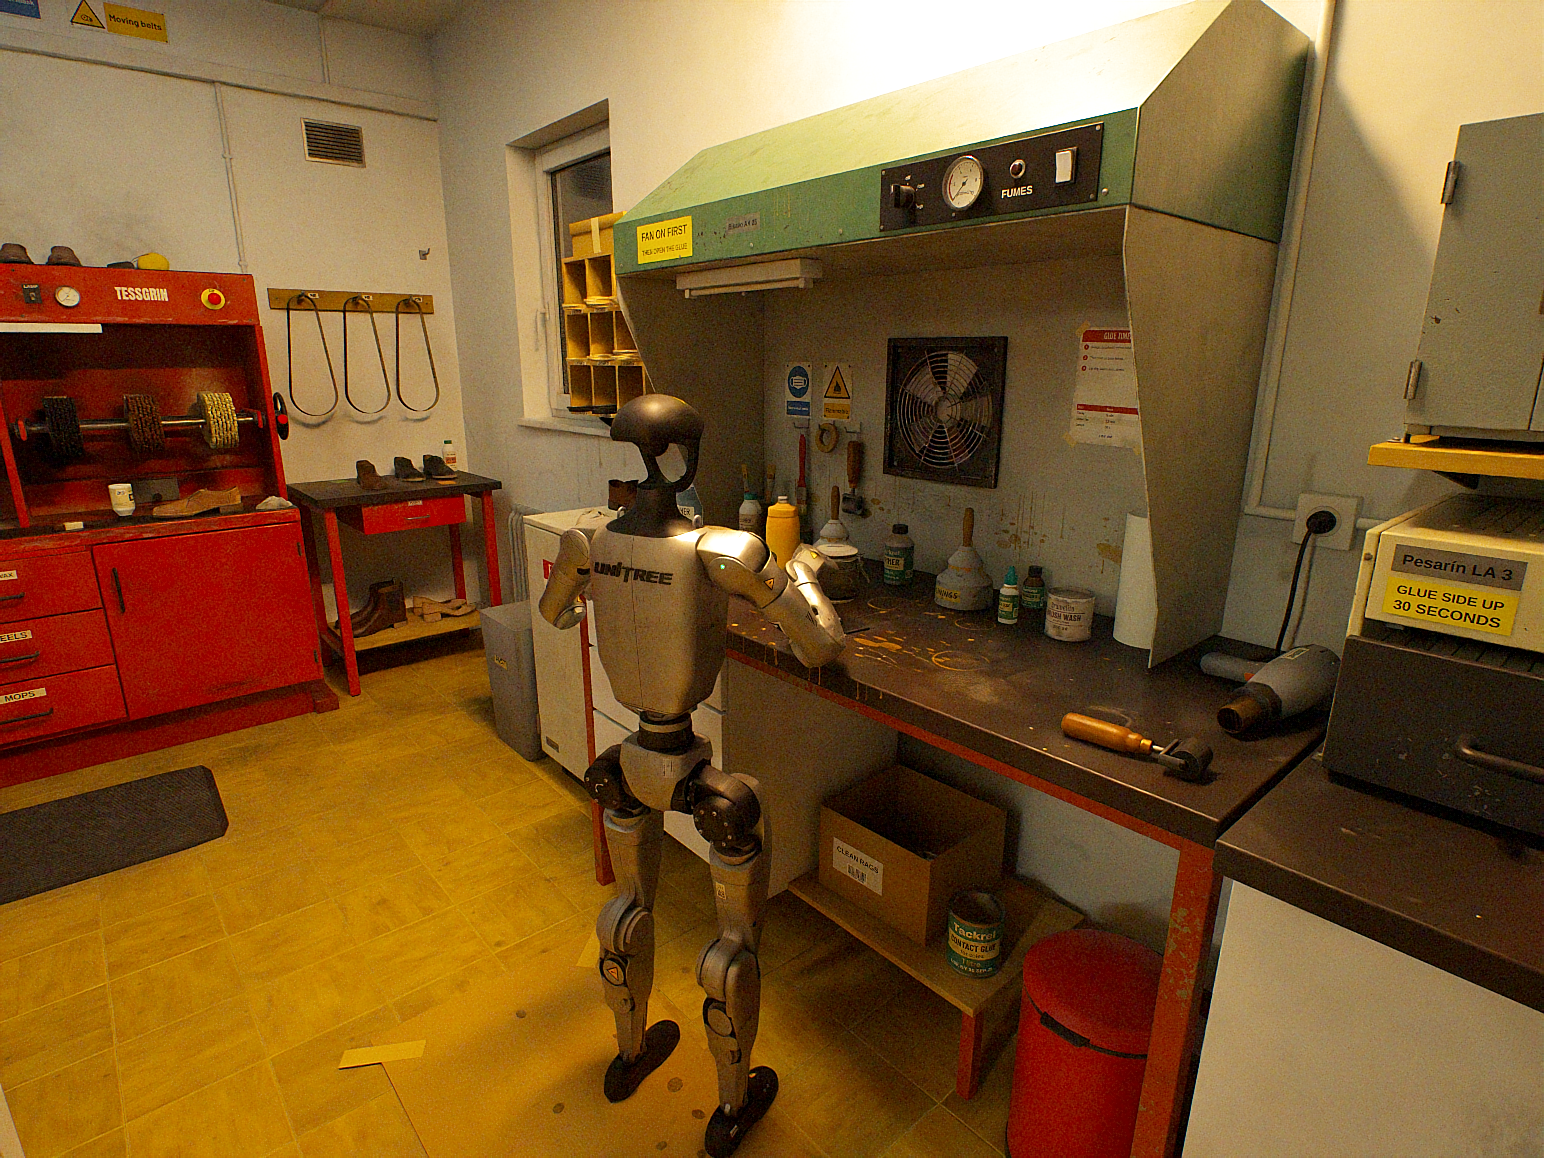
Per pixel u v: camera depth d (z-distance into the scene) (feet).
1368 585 2.980
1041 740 3.504
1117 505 5.010
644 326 6.367
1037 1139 4.424
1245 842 2.759
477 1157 4.766
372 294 11.952
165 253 10.344
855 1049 5.553
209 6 10.118
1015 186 3.592
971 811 6.113
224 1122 4.981
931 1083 5.288
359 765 9.423
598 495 10.333
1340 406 4.247
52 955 6.369
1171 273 3.596
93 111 9.621
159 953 6.410
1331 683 3.696
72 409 8.784
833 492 6.186
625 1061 5.235
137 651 9.253
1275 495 4.553
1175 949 3.237
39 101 9.299
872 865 5.692
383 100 11.459
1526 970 2.184
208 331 10.543
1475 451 2.828
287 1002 5.934
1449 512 3.288
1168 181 3.407
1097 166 3.309
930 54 5.702
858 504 6.518
